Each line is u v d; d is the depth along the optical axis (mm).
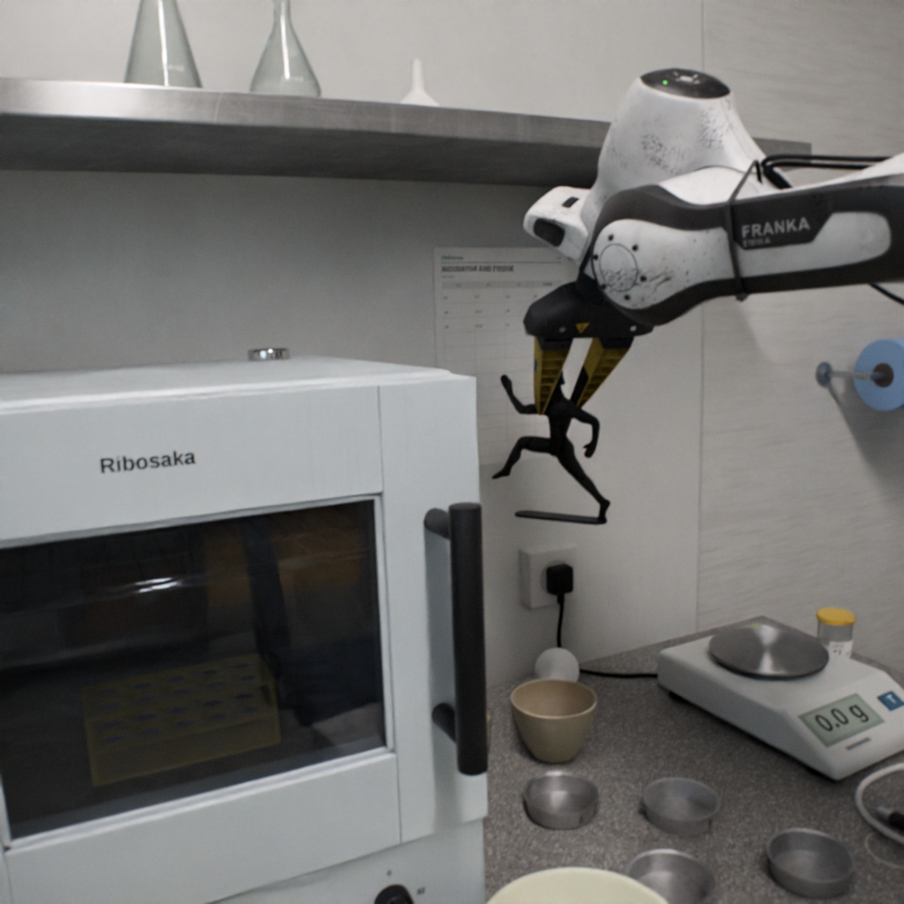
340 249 1029
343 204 1023
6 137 704
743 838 793
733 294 541
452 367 1114
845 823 807
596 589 1276
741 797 862
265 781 570
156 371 741
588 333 805
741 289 530
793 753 909
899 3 1408
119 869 528
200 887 555
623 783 899
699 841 792
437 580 604
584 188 1162
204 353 973
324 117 741
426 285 1086
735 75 1266
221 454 524
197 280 959
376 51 1014
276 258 995
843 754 879
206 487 522
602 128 870
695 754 951
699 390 1315
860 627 1577
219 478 525
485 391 1141
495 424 1154
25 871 502
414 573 595
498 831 822
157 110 678
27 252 876
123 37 888
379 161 907
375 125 762
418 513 590
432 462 589
